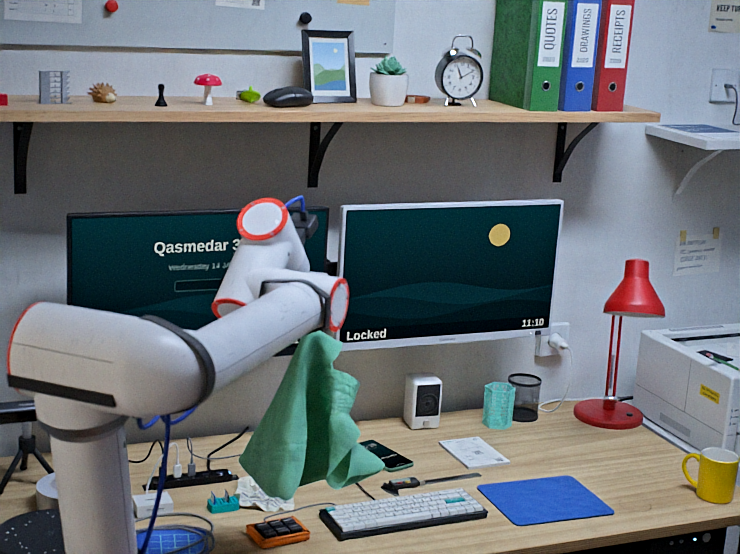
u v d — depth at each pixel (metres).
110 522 1.522
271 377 2.791
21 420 2.402
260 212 1.841
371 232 2.622
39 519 2.225
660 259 3.132
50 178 2.480
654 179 3.060
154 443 2.493
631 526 2.421
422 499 2.433
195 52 2.528
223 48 2.535
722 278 3.228
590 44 2.646
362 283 2.645
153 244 2.441
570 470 2.670
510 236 2.760
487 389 2.878
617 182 3.019
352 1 2.616
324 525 2.349
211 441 2.710
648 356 3.032
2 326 2.521
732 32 3.034
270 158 2.652
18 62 2.397
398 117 2.501
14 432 2.590
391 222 2.634
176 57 2.515
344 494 2.487
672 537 2.556
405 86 2.570
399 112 2.499
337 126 2.553
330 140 2.611
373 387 2.902
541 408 3.029
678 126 2.987
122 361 1.382
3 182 2.446
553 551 2.337
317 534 2.311
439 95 2.769
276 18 2.562
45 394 1.427
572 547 2.353
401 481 2.527
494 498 2.501
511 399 2.898
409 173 2.791
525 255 2.788
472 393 3.016
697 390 2.860
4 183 2.448
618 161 3.004
